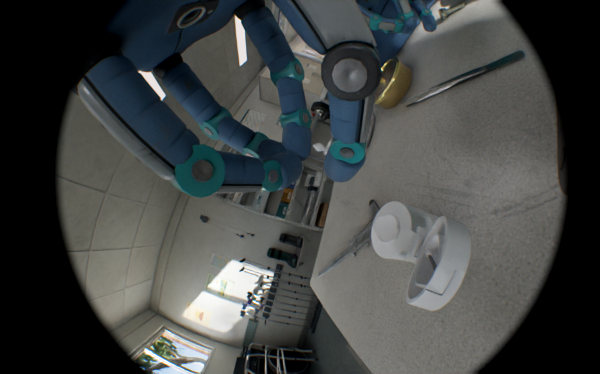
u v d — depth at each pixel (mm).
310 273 1973
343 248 273
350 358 742
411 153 177
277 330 1545
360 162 59
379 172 244
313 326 1493
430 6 141
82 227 373
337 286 233
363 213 251
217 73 1734
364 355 101
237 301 1580
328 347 1056
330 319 1316
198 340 1085
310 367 1065
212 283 1573
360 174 316
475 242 69
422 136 162
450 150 116
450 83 115
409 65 218
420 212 97
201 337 1167
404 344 75
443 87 132
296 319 1673
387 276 142
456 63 110
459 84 108
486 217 67
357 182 318
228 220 1941
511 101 53
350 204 315
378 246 108
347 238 273
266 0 1652
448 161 116
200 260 1639
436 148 136
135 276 947
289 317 1530
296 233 2128
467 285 60
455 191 101
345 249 255
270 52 58
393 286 127
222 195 1901
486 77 74
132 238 970
